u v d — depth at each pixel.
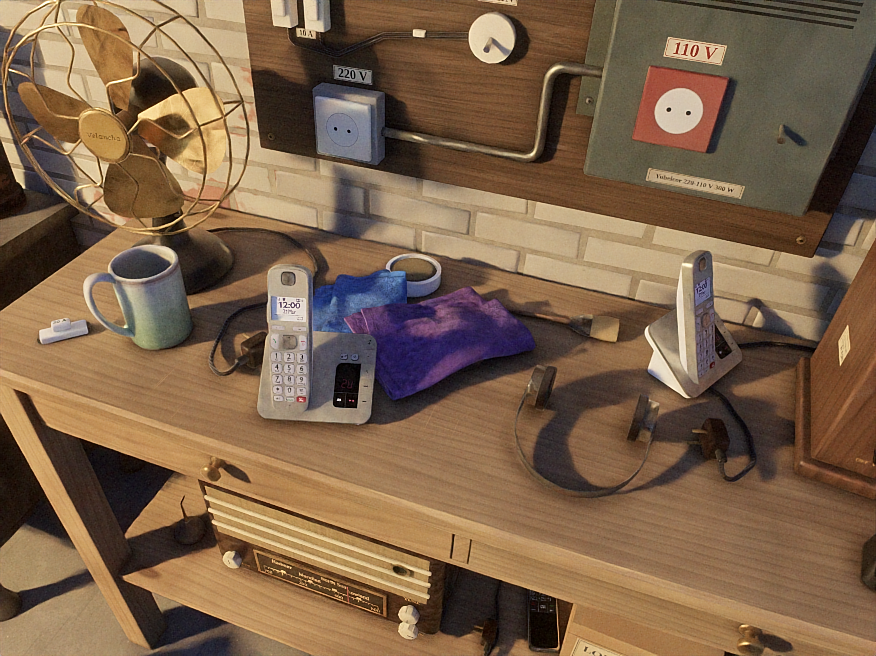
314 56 0.912
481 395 0.824
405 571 0.998
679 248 0.943
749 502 0.712
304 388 0.751
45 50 1.096
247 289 0.974
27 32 1.087
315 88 0.909
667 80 0.682
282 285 0.714
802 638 0.617
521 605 1.191
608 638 1.025
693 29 0.653
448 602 1.128
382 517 0.779
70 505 1.041
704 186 0.745
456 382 0.840
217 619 1.439
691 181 0.747
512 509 0.692
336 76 0.919
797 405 0.821
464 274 1.033
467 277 1.027
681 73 0.674
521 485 0.717
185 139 0.818
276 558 1.111
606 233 0.968
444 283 1.011
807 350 0.927
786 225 0.840
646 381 0.859
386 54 0.877
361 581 1.067
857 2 0.593
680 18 0.651
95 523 1.100
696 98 0.683
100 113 0.767
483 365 0.868
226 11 0.948
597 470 0.738
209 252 0.984
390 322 0.864
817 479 0.736
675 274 0.970
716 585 0.632
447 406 0.806
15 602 1.414
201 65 1.014
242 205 1.161
